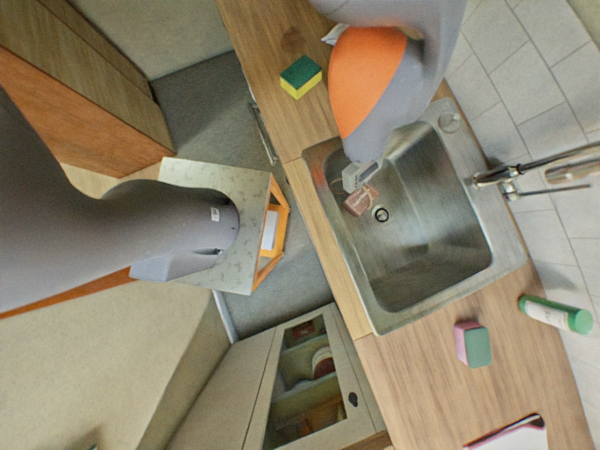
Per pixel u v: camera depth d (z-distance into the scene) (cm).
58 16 70.3
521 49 25.8
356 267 35.6
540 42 23.4
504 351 34.4
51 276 12.0
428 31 12.1
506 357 34.3
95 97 76.5
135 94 107.0
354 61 17.2
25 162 11.0
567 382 33.8
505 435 32.1
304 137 38.2
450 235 45.6
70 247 12.7
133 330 60.3
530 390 33.7
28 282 10.8
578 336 31.4
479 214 36.7
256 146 131.5
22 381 33.5
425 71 16.3
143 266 28.8
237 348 102.5
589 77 20.4
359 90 18.9
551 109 25.4
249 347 98.4
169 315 77.0
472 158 37.8
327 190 36.9
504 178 31.1
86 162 102.0
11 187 9.8
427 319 35.0
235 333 118.1
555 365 34.1
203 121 133.1
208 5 106.7
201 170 45.8
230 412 59.1
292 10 41.1
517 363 34.2
